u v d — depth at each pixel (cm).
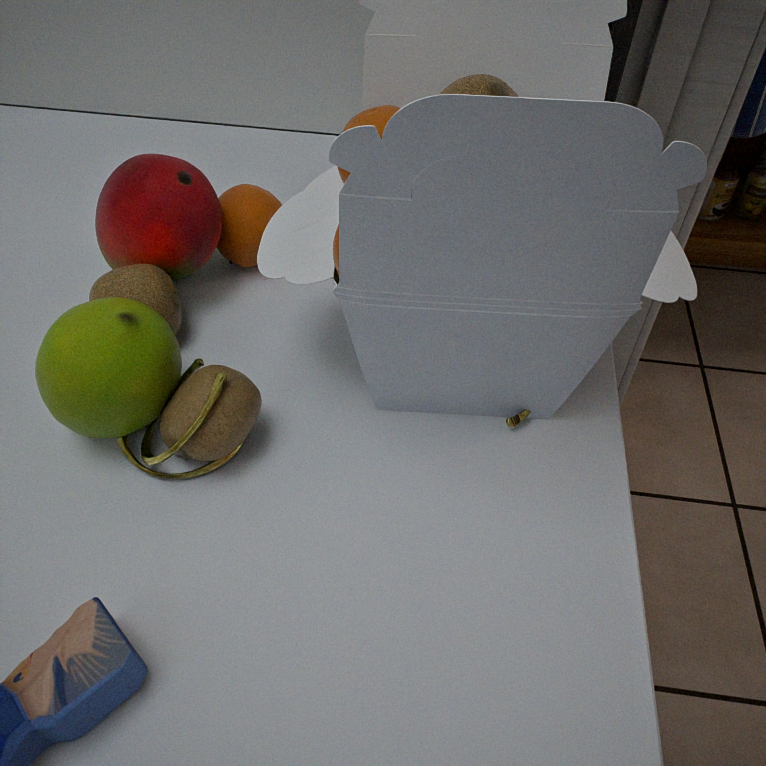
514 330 33.1
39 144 57.3
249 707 28.9
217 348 42.5
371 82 38.4
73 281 46.2
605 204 26.7
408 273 30.3
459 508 35.4
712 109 59.6
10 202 51.9
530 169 25.5
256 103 58.5
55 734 26.7
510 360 35.1
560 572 33.2
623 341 78.8
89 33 56.1
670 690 105.7
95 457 37.0
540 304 31.5
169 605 31.7
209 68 56.9
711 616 113.5
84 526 34.2
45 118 60.1
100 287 40.1
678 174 25.4
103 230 42.3
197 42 55.5
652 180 25.7
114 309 34.3
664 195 26.2
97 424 34.1
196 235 41.1
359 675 29.9
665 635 111.3
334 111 58.1
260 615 31.5
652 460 133.9
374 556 33.6
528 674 30.1
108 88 59.2
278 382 40.8
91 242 49.0
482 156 25.2
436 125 24.3
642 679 30.0
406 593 32.4
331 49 54.6
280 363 41.8
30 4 55.1
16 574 32.5
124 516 34.7
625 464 37.6
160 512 34.9
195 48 55.9
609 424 39.3
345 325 44.1
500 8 36.3
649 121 23.7
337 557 33.5
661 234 27.9
